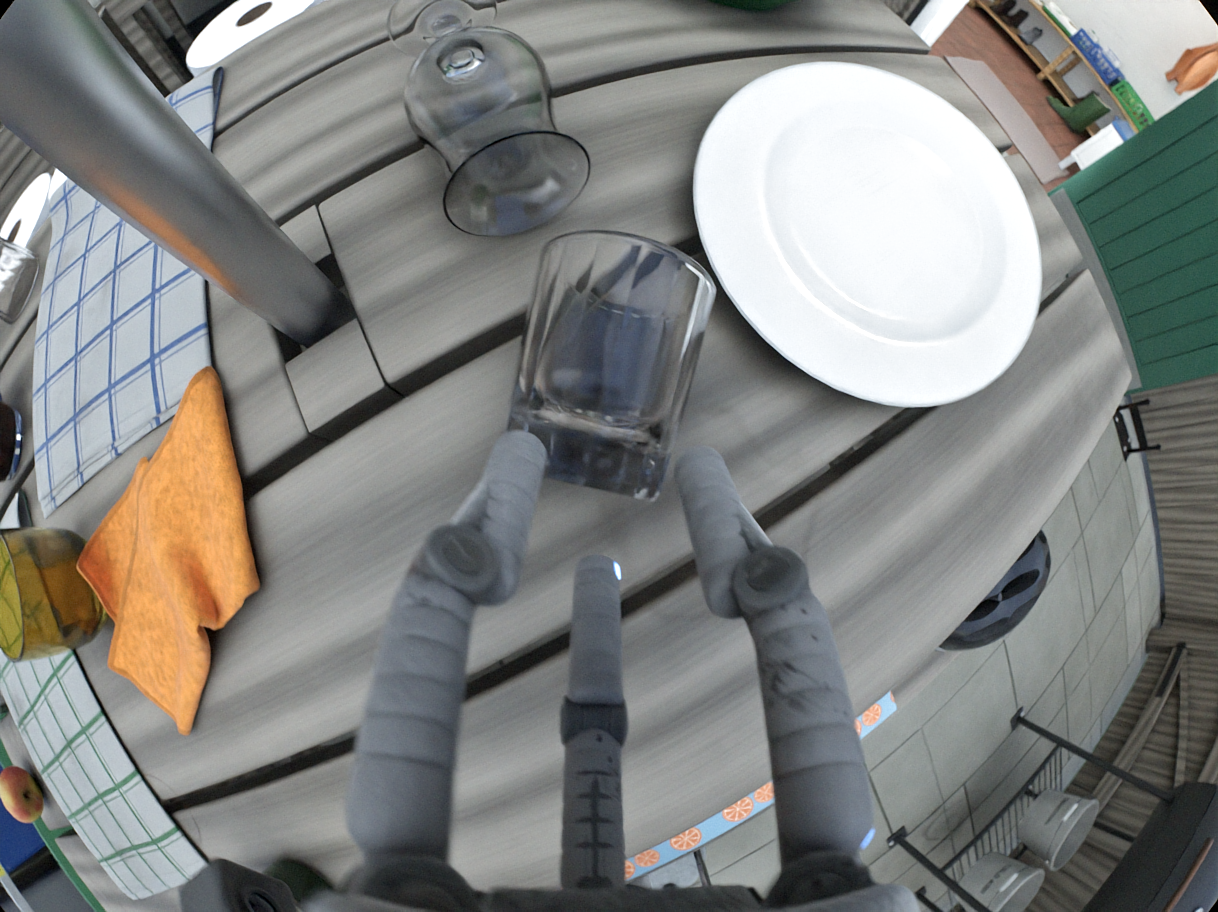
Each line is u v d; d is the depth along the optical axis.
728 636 0.217
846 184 0.242
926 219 0.248
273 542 0.198
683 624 0.215
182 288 0.198
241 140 0.215
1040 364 0.259
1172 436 0.986
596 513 0.216
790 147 0.236
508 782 0.199
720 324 0.231
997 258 0.247
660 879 0.704
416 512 0.208
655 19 0.254
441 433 0.212
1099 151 1.043
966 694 0.996
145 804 0.157
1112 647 1.096
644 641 0.213
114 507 0.180
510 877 0.192
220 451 0.186
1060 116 1.438
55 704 0.152
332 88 0.224
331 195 0.228
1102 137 0.977
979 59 1.371
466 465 0.212
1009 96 1.346
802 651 0.064
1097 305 0.284
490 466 0.105
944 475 0.238
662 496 0.220
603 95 0.240
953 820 0.958
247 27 0.261
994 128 0.291
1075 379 0.265
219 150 0.212
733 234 0.211
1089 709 1.059
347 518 0.204
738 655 0.216
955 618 0.231
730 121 0.219
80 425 0.178
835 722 0.054
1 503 0.164
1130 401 1.223
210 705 0.183
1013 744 1.003
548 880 0.194
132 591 0.178
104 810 0.146
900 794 0.949
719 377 0.228
